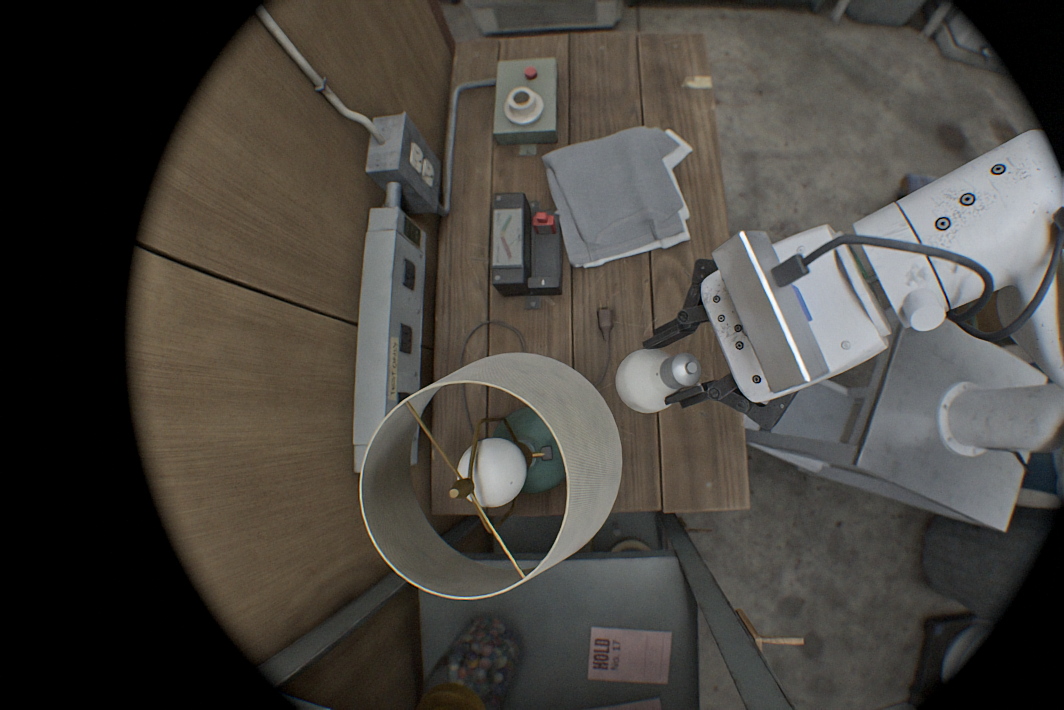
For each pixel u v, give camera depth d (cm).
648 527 94.1
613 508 64.4
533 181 73.1
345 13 41.9
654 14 181.8
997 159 19.3
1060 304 17.4
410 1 58.2
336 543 40.8
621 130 74.6
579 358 68.1
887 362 67.3
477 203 72.5
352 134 45.8
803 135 171.1
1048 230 17.4
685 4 182.8
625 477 65.1
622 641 53.7
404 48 57.6
